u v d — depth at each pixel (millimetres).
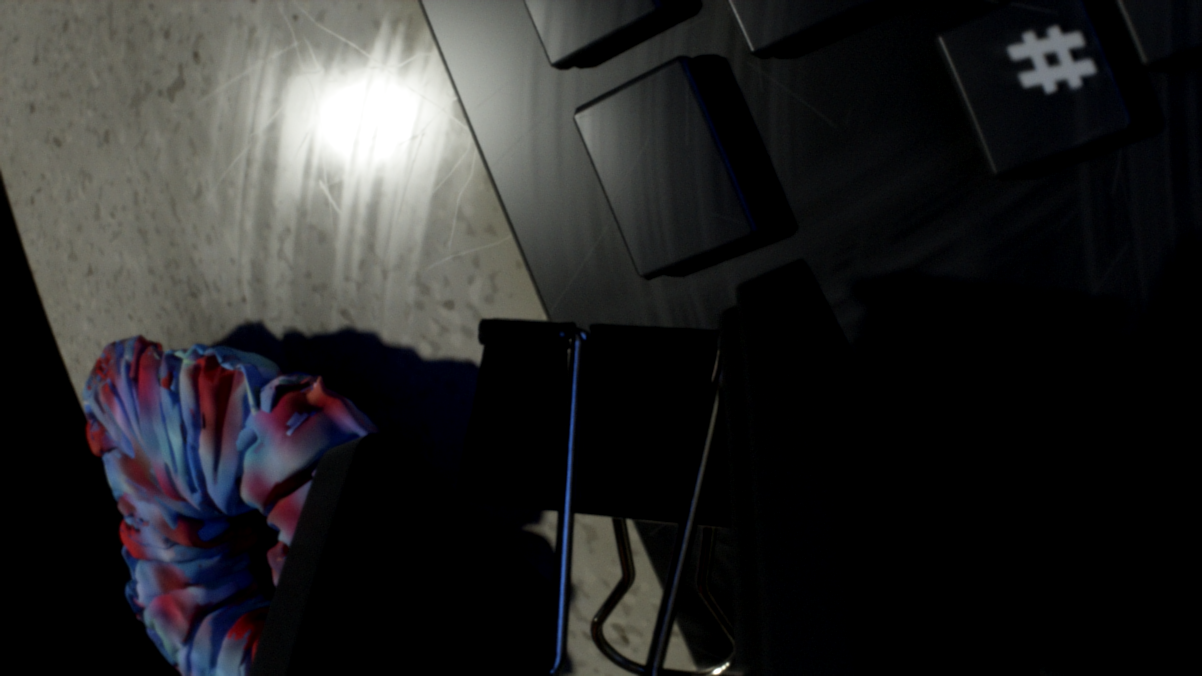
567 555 75
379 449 77
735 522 51
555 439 81
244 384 142
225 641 172
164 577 175
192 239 173
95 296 199
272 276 162
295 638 61
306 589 65
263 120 154
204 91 161
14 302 446
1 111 209
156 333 188
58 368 1368
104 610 446
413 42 134
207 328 177
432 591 75
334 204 150
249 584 181
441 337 145
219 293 172
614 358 82
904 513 53
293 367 165
